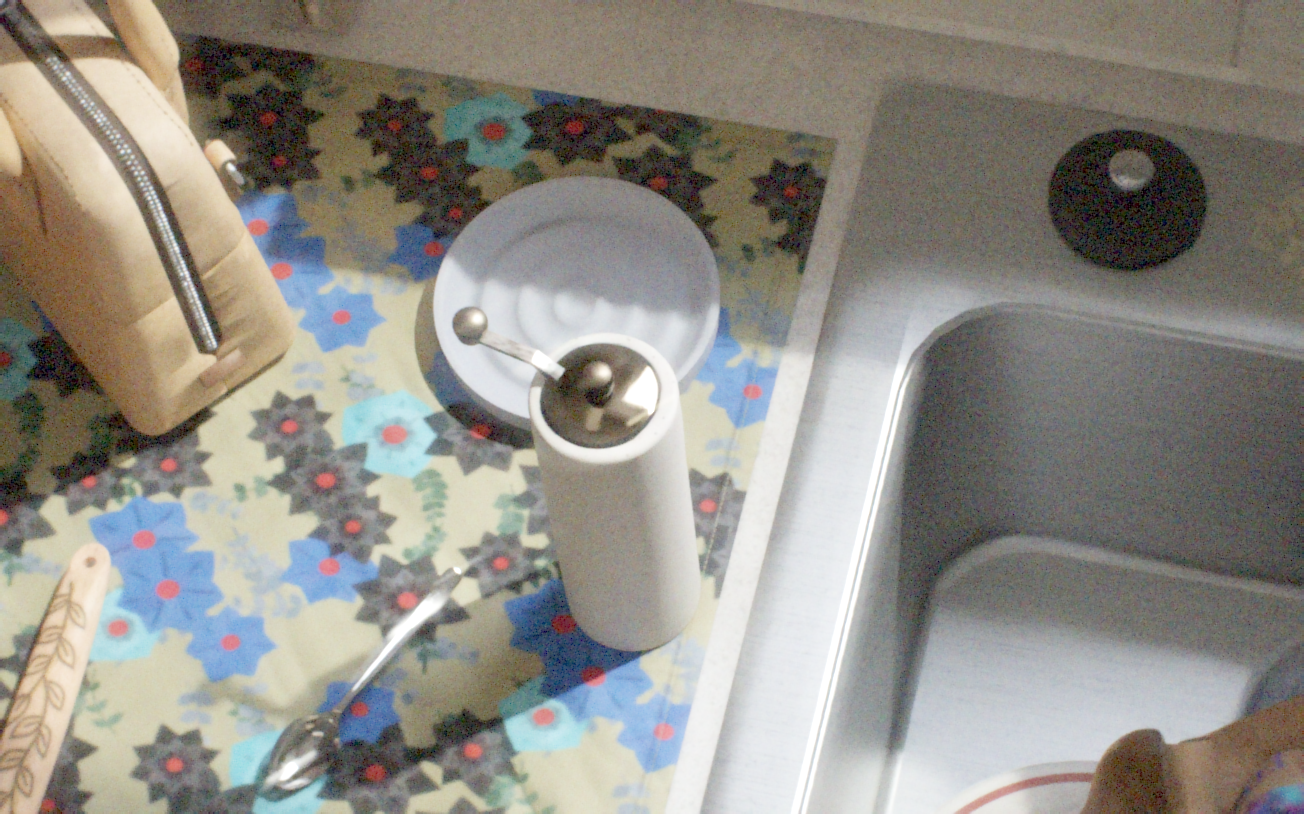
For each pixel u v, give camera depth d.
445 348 1.177
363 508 1.159
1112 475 1.274
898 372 1.172
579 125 1.244
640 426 0.988
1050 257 1.194
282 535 1.155
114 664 1.131
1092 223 1.192
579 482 1.000
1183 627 1.307
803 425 1.162
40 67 1.074
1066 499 1.299
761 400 1.172
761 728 1.099
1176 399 1.212
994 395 1.237
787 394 1.173
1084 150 1.210
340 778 1.102
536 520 1.151
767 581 1.129
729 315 1.192
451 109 1.253
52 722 1.105
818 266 1.202
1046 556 1.329
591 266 1.201
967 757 1.283
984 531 1.327
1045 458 1.276
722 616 1.126
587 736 1.104
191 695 1.123
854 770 1.190
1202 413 1.216
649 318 1.187
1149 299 1.181
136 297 1.095
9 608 1.147
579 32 1.270
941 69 1.248
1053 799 1.244
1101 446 1.256
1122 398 1.222
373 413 1.180
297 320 1.205
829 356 1.177
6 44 1.081
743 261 1.205
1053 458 1.274
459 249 1.201
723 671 1.114
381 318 1.203
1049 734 1.286
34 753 1.099
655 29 1.268
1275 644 1.300
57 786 1.107
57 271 1.131
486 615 1.132
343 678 1.122
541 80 1.258
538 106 1.251
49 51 1.075
